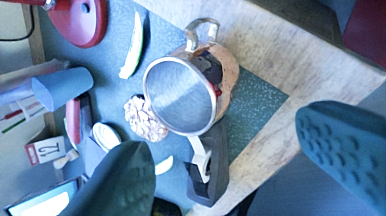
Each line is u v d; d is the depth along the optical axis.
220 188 0.333
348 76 0.211
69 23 0.379
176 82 0.288
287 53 0.231
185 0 0.266
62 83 0.392
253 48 0.248
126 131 0.479
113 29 0.355
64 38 0.444
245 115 0.295
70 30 0.389
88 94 0.488
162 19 0.296
